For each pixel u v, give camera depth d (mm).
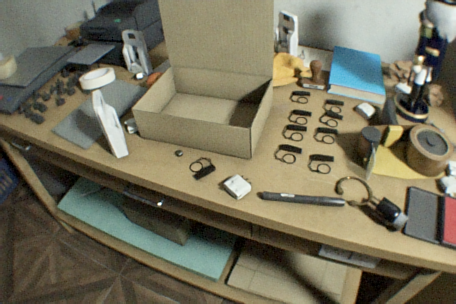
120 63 876
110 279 1261
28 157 1403
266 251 1106
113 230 1181
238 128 532
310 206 501
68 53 922
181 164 587
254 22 560
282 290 992
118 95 776
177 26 620
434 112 659
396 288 585
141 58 791
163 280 1259
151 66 830
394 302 605
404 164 543
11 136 868
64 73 882
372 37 812
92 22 834
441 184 494
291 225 479
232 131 542
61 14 1228
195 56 662
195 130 572
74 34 1118
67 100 786
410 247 423
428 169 501
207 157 596
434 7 443
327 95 719
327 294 966
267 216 493
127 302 1182
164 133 609
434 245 417
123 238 1154
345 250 517
